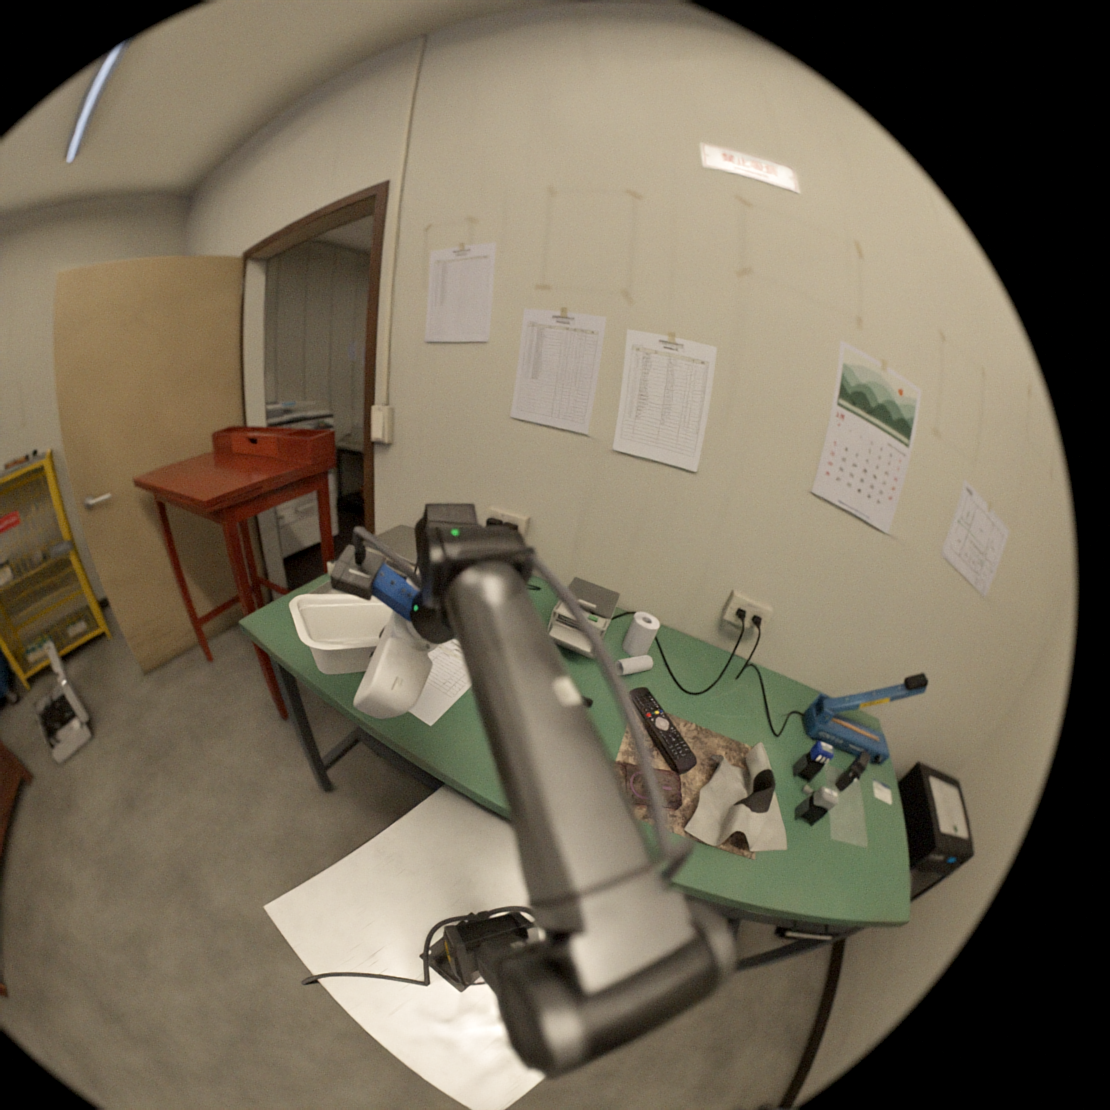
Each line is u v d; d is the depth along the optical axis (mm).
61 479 1409
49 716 1078
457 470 1058
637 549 851
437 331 883
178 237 1262
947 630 300
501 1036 202
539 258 645
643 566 859
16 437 1006
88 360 804
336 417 3313
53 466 1315
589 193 483
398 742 553
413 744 552
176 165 685
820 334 362
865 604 498
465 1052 182
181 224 1208
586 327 681
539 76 263
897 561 406
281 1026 427
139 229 989
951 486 227
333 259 2381
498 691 168
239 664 1740
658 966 65
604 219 509
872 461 392
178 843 888
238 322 1302
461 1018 229
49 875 489
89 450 983
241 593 1114
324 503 1354
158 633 1566
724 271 432
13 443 1000
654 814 108
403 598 352
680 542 777
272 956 642
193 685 1562
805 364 422
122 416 1057
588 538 918
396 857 439
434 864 434
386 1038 195
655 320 586
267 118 583
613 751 547
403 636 379
